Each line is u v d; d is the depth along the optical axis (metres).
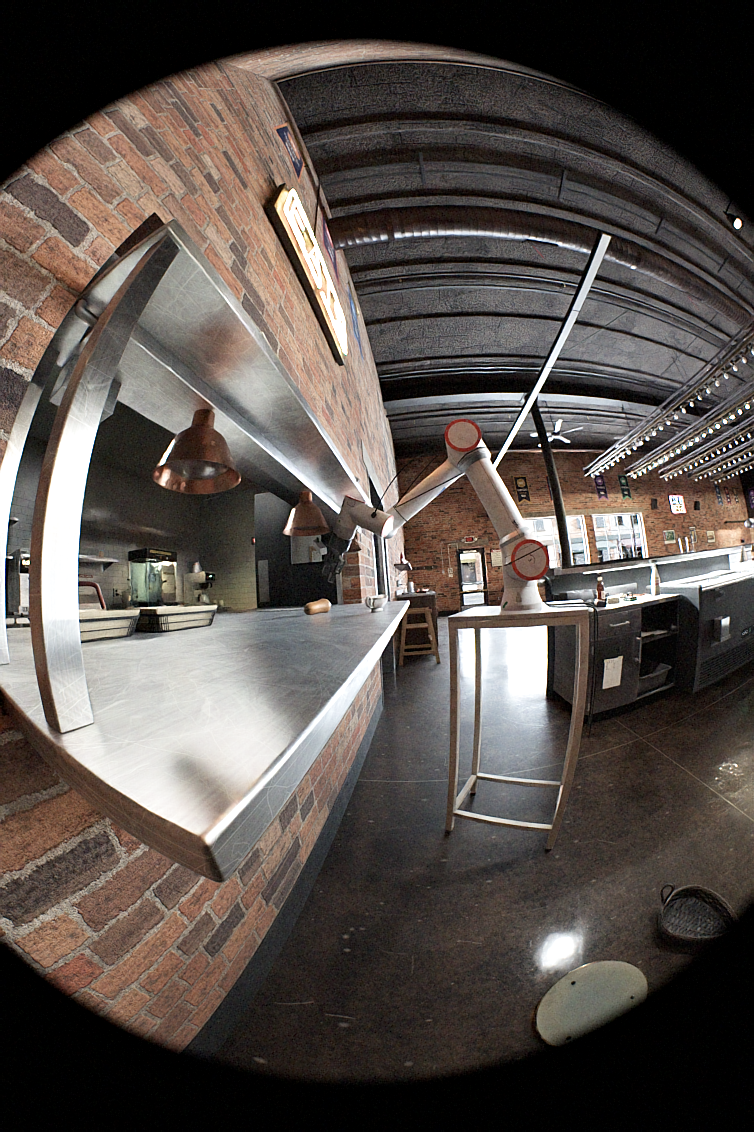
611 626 1.368
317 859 0.689
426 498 1.029
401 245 2.508
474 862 0.646
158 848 0.063
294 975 0.220
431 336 4.454
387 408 6.380
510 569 0.802
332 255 1.722
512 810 0.881
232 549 4.368
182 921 0.172
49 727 0.098
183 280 0.214
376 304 3.699
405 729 1.906
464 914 0.420
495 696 2.263
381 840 0.848
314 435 0.696
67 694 0.110
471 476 0.844
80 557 2.140
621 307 2.492
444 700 2.372
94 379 0.130
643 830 0.430
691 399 2.529
